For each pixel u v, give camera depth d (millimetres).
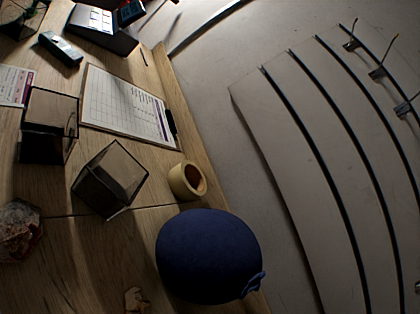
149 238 290
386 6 214
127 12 373
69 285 141
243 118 470
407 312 169
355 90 303
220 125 506
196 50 578
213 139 515
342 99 321
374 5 238
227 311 345
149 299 223
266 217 423
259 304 386
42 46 202
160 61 650
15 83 147
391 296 211
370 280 254
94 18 327
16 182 133
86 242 192
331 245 320
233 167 478
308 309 335
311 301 336
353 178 307
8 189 120
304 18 373
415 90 211
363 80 289
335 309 285
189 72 585
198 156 512
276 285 390
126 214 273
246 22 476
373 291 243
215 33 539
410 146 231
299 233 361
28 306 83
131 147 354
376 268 252
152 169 383
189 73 585
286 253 388
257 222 433
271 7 428
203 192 433
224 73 509
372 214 277
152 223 313
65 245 164
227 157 488
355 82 301
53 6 229
